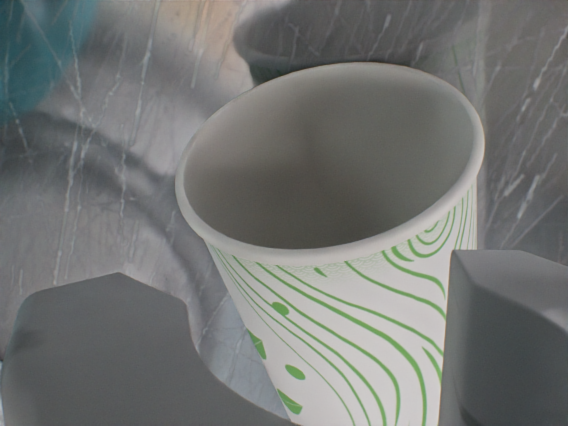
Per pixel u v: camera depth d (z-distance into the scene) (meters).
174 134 0.388
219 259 0.331
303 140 0.376
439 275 0.327
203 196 0.352
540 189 0.379
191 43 0.370
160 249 0.413
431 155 0.366
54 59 0.380
